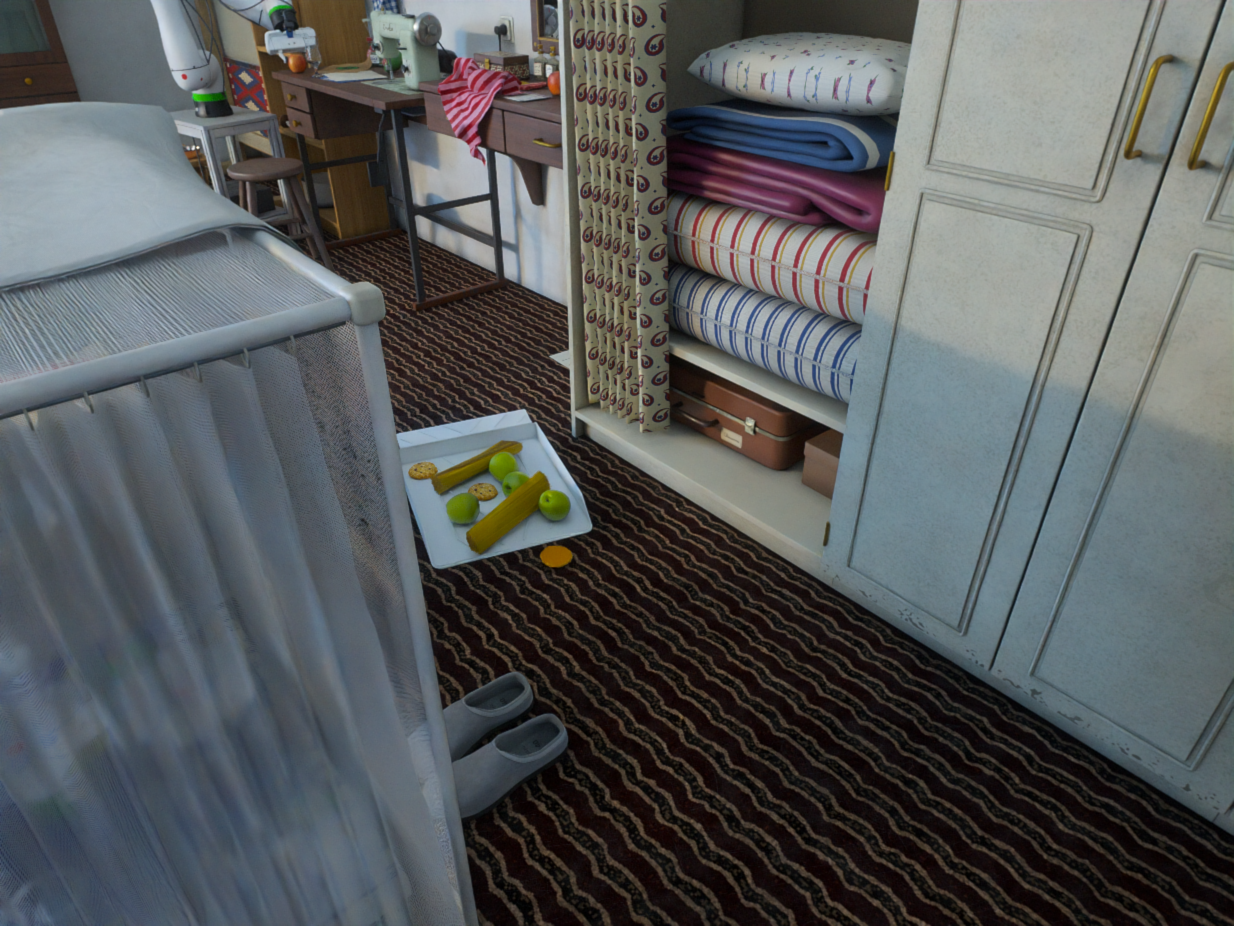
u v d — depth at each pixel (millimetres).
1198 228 1045
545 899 1259
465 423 2320
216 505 747
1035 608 1419
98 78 4562
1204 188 1025
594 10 1774
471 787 1365
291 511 836
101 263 740
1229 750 1250
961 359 1355
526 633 1738
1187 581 1205
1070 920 1231
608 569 1913
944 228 1298
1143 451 1188
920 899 1258
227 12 4434
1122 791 1416
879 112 1613
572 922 1230
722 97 2232
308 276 727
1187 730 1285
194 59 3347
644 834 1350
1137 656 1305
